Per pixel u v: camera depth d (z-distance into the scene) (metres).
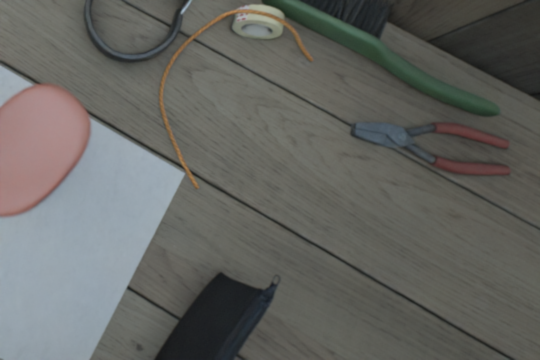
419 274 0.542
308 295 0.536
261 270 0.542
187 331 0.485
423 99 0.589
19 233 0.547
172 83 0.590
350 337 0.527
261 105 0.585
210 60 0.597
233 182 0.564
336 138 0.577
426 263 0.545
